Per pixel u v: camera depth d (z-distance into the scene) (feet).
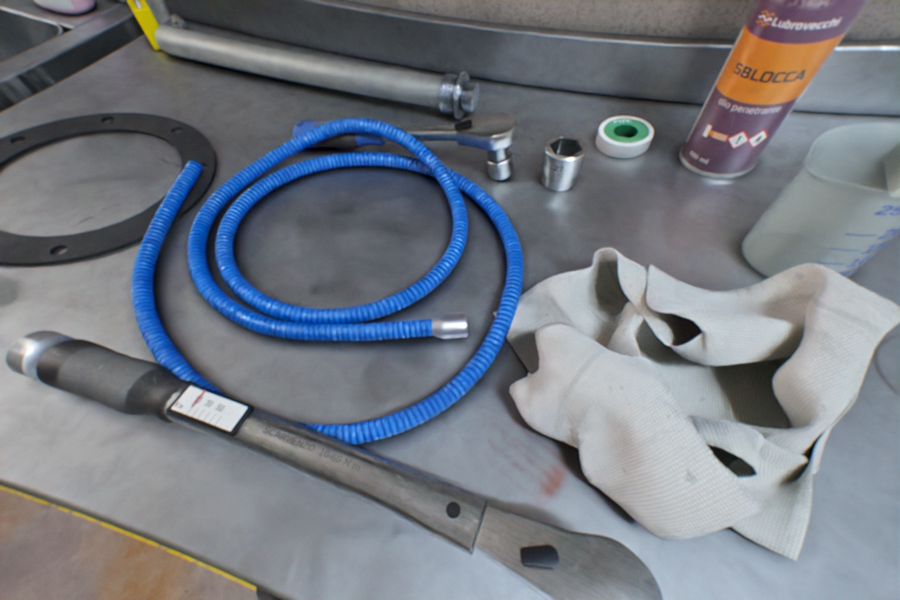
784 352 1.028
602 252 1.250
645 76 1.810
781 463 0.944
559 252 1.412
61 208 1.607
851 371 0.921
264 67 2.019
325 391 1.159
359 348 1.231
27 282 1.417
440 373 1.175
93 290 1.391
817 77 1.666
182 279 1.406
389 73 1.855
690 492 0.819
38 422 1.155
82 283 1.409
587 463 0.948
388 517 0.979
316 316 1.250
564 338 0.986
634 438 0.862
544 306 1.215
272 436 0.941
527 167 1.668
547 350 0.982
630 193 1.556
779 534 0.920
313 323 1.237
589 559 0.759
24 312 1.352
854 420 1.080
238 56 2.038
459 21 1.920
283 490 1.023
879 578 0.916
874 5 1.558
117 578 3.630
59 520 3.897
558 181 1.551
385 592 0.905
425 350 1.219
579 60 1.845
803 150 1.627
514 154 1.717
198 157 1.751
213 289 1.318
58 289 1.398
